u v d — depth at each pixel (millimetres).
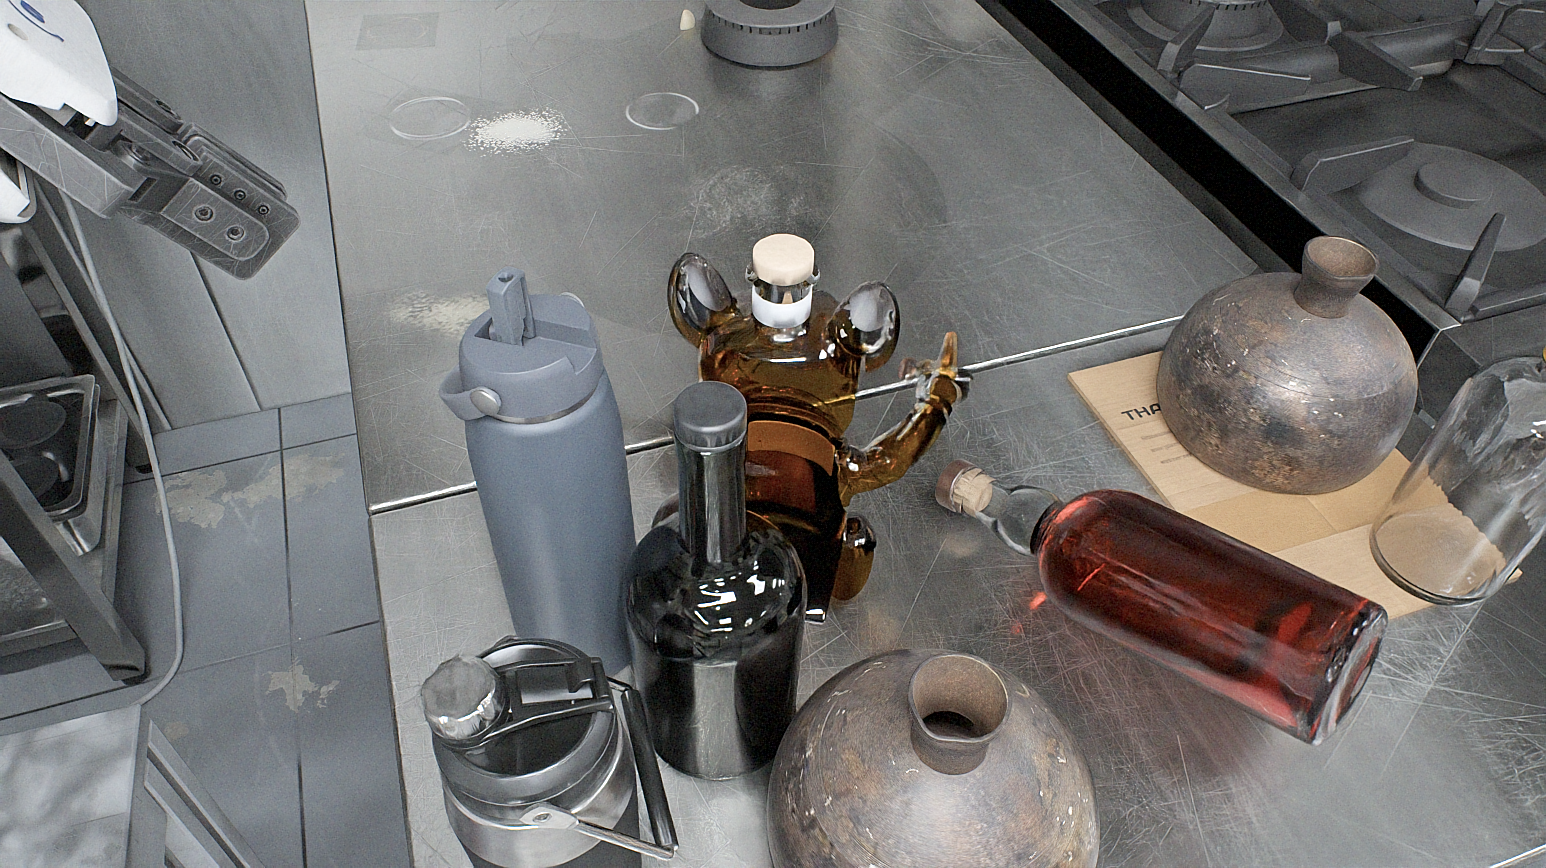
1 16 288
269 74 1538
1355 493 729
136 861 549
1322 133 1111
